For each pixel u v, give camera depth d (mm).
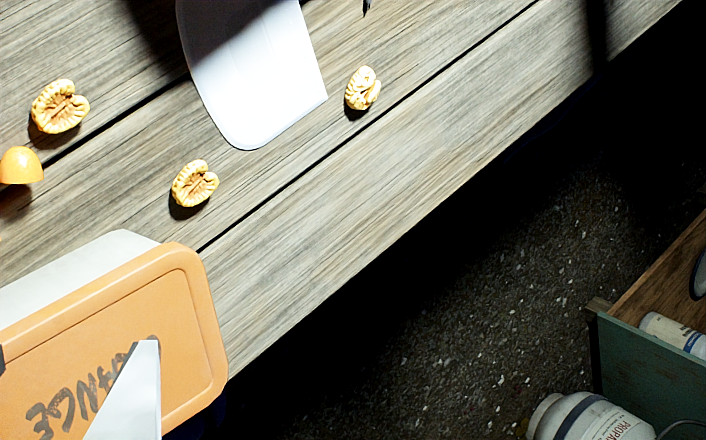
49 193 548
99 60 540
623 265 2833
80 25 524
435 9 726
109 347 534
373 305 2036
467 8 752
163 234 618
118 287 521
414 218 801
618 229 2725
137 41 553
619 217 2703
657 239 2940
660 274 2809
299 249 715
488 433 2602
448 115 784
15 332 489
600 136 2462
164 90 590
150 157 590
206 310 574
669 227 2973
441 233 2117
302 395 1975
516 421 2704
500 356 2503
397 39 708
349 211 739
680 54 2617
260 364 1207
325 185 710
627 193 2685
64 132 541
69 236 568
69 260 559
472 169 834
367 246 770
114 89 554
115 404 202
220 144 625
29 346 494
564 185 2421
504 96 829
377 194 756
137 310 539
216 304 675
